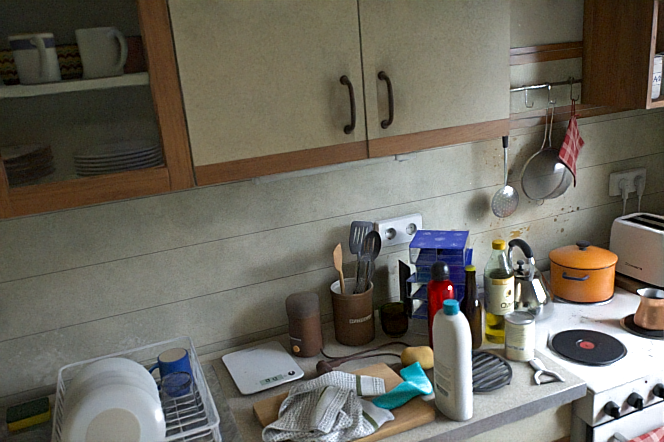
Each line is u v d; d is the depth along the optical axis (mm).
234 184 1572
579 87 1919
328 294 1765
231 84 1205
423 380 1445
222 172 1243
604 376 1449
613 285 1834
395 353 1604
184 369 1447
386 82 1297
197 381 1461
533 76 1841
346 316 1633
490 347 1592
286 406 1365
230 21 1174
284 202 1638
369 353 1616
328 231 1711
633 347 1564
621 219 1934
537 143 1913
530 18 1792
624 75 1759
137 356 1592
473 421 1299
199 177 1228
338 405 1304
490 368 1462
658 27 1964
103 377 1251
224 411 1410
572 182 2010
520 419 1410
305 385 1395
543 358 1517
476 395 1390
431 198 1814
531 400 1353
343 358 1597
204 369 1605
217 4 1157
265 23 1200
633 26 1698
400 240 1787
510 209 1855
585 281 1792
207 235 1580
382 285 1828
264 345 1673
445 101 1401
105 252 1492
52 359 1510
